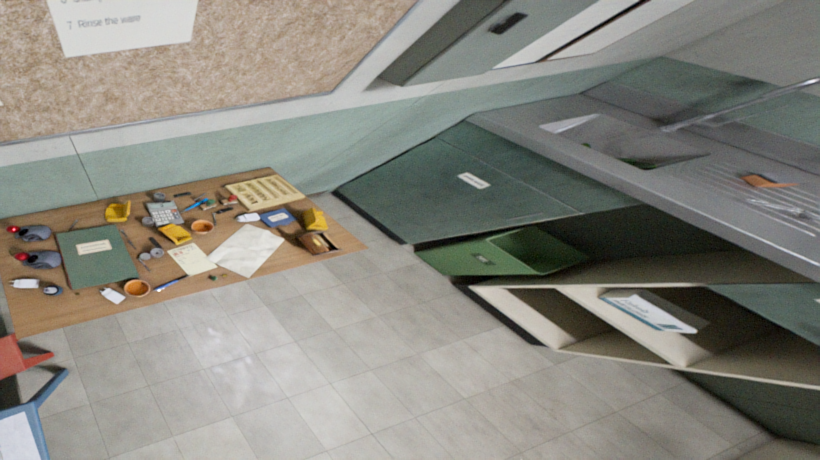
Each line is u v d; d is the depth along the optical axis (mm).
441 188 1221
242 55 440
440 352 1245
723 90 849
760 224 689
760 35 773
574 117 971
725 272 810
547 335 1190
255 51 439
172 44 388
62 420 1102
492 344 1264
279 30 410
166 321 1334
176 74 446
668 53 892
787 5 731
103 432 1078
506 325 1310
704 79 865
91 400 1142
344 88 625
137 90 460
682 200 738
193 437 1068
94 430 1082
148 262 783
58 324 680
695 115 899
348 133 897
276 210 875
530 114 984
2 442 751
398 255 1547
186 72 447
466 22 455
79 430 1082
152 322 1332
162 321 1334
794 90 743
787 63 762
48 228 839
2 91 395
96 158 661
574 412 1109
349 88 630
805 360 798
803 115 775
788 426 1035
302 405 1128
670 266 959
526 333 1254
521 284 1168
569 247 1186
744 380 1068
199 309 1369
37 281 736
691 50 860
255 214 854
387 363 1219
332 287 1435
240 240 819
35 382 1182
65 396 1151
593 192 862
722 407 1117
